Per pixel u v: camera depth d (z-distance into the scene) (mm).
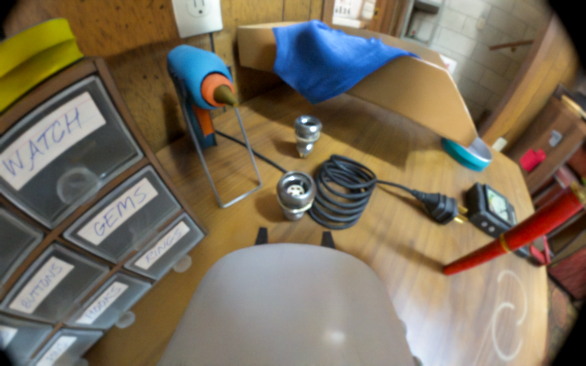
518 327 81
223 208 175
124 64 149
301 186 146
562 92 350
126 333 97
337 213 174
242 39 226
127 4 113
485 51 1036
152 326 104
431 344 95
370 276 52
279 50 196
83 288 70
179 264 124
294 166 213
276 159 220
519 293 102
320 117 287
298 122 184
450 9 1017
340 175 199
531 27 550
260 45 218
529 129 623
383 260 143
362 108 318
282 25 275
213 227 162
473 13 893
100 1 91
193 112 172
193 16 173
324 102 325
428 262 139
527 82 514
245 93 330
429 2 836
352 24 1002
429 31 1294
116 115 56
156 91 199
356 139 252
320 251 57
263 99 326
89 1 82
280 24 271
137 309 110
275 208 177
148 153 77
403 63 138
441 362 84
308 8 317
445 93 129
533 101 540
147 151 76
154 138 231
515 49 779
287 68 201
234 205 178
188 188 190
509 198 187
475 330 94
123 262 90
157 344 96
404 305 118
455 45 1211
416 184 200
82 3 78
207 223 164
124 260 90
